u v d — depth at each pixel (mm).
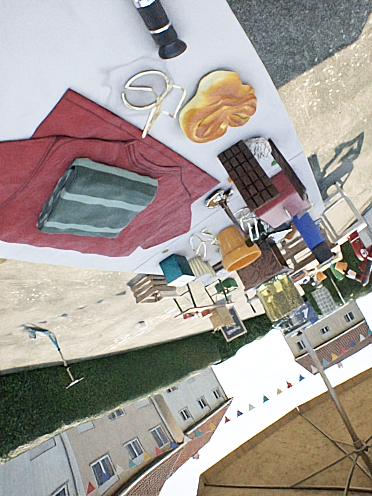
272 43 1238
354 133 2543
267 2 991
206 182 736
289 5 1037
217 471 1914
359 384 2393
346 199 3426
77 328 3903
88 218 557
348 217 5807
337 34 1296
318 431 2129
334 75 1644
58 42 269
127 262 942
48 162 424
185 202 769
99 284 2910
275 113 614
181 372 9546
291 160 848
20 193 439
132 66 360
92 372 6534
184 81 433
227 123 506
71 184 448
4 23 233
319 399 2554
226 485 1728
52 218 491
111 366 7205
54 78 308
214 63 422
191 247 1087
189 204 787
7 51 251
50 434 4528
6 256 576
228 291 5662
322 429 2128
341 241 3658
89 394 6000
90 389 6120
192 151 612
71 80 327
